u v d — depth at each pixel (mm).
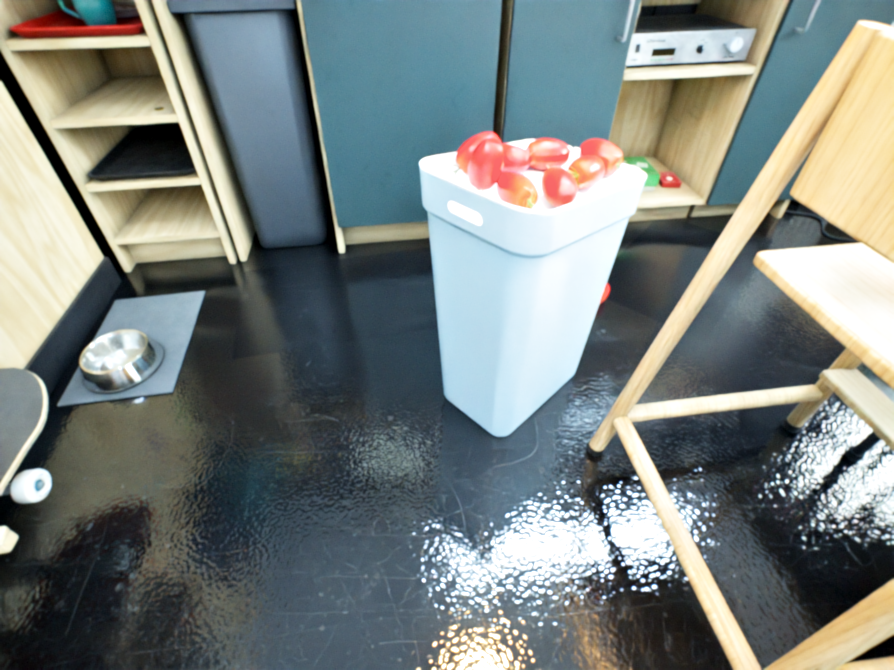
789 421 999
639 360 1171
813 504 886
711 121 1517
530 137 1360
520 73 1240
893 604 412
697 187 1615
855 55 439
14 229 1069
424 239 1605
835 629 464
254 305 1355
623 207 779
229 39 1154
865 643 443
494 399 924
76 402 1090
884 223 429
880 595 424
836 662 472
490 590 784
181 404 1088
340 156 1319
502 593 780
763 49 1292
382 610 764
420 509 892
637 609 759
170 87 1162
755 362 1160
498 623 747
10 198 1066
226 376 1152
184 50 1164
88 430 1037
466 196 665
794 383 1108
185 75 1158
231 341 1244
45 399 807
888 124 419
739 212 572
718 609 628
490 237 672
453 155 786
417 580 798
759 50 1306
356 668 705
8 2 1088
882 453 965
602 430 917
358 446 999
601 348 1205
